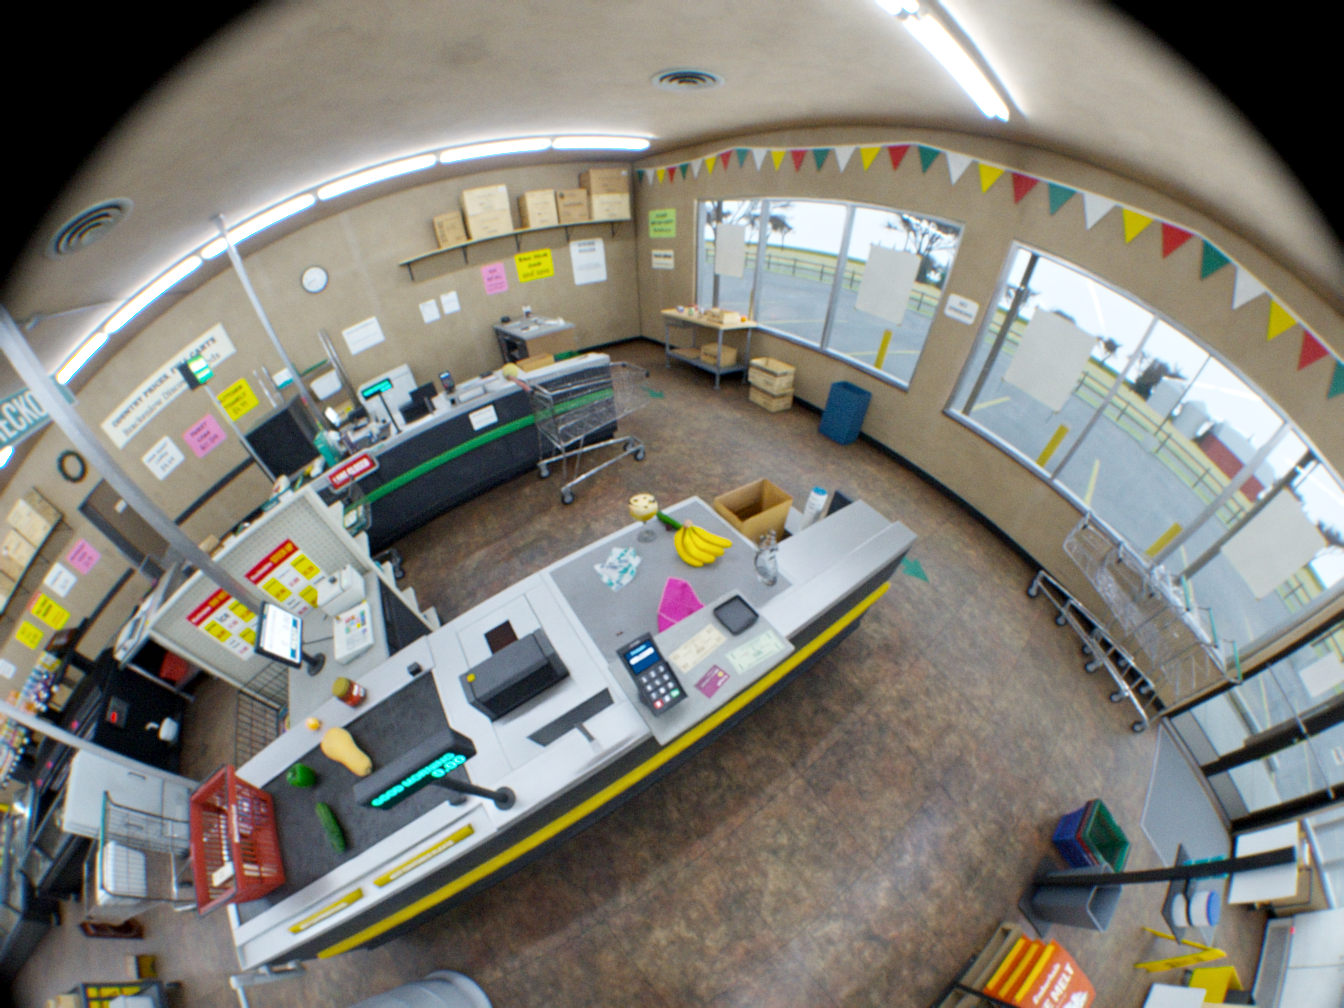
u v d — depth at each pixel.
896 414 2.995
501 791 0.866
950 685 1.987
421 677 1.089
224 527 2.964
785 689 1.993
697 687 0.905
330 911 0.648
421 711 1.018
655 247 3.780
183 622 0.759
